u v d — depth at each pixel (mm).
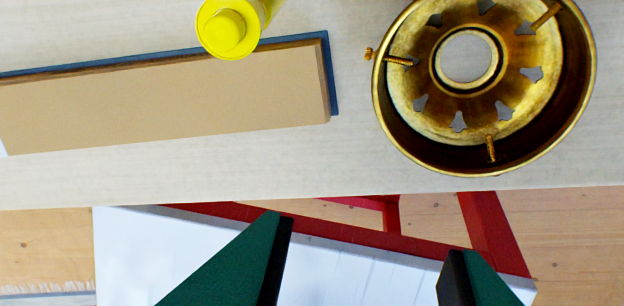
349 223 1418
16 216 1554
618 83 293
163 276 460
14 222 1566
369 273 430
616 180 321
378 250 433
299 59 289
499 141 295
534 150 275
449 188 337
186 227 431
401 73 286
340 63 308
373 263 425
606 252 1360
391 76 286
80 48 324
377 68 260
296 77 294
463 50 295
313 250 426
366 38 299
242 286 58
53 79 314
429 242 457
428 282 427
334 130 328
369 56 266
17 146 340
